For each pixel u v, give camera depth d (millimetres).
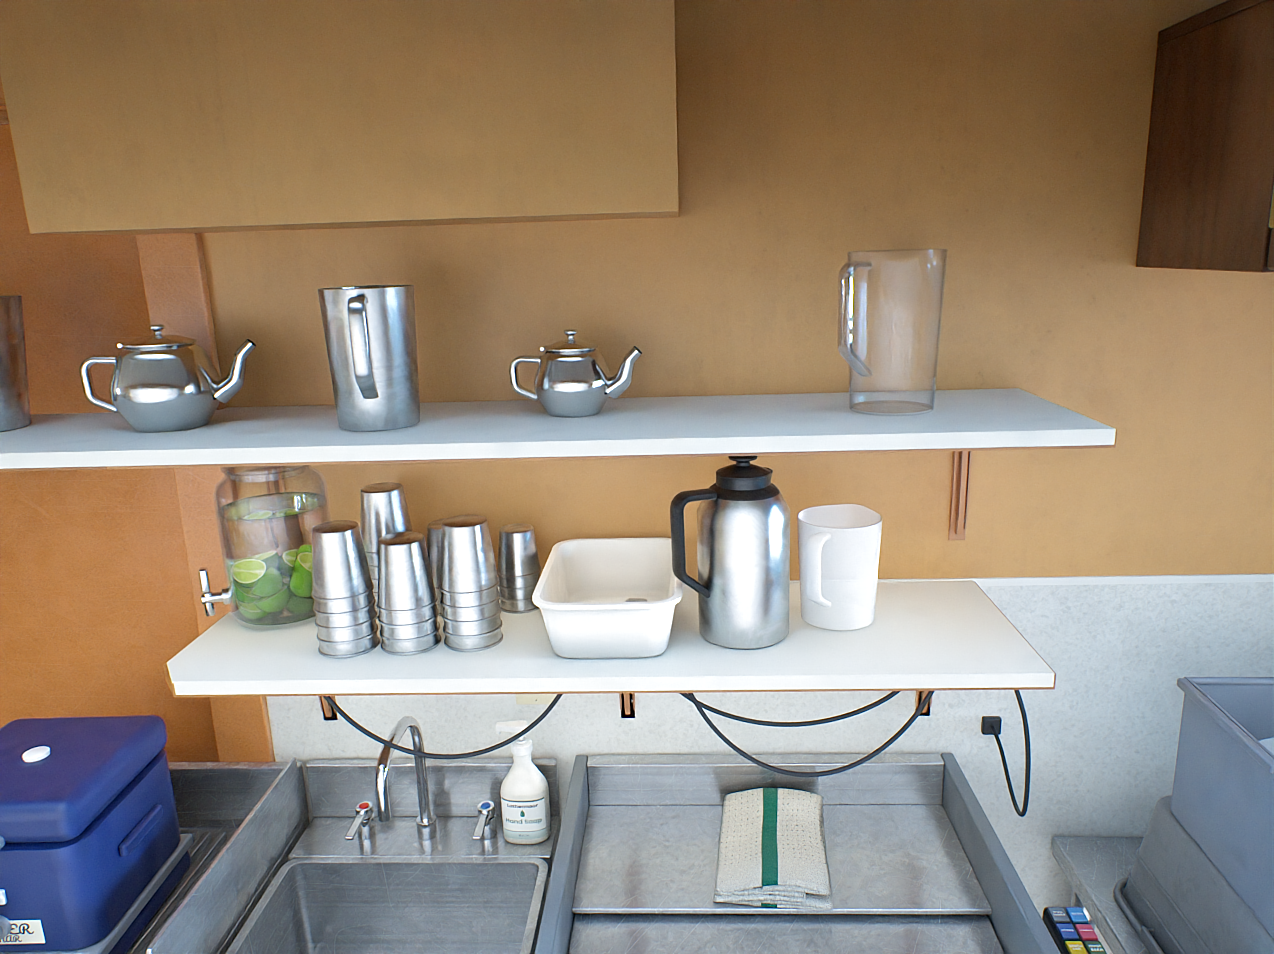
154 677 1653
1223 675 1458
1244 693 1244
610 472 1422
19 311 1289
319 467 1440
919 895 1284
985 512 1413
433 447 1095
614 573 1416
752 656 1193
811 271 1336
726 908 1271
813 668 1154
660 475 1420
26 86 1093
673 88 1064
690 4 1257
